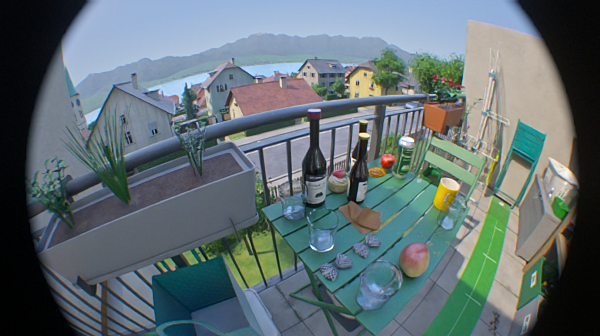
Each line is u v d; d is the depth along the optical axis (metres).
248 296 0.713
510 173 1.468
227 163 0.443
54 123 0.629
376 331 0.298
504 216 1.324
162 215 0.305
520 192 1.292
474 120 1.748
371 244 0.490
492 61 1.124
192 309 0.621
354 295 0.379
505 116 1.358
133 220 0.268
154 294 0.409
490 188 1.765
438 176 1.556
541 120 0.946
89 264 0.222
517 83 1.077
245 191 0.399
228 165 0.435
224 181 0.356
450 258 1.121
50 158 0.582
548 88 0.747
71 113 0.878
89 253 0.217
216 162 0.448
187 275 0.525
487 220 1.355
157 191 0.352
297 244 0.514
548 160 0.961
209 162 0.450
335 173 0.696
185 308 0.584
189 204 0.333
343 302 0.367
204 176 0.398
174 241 0.351
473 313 0.711
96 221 0.255
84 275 0.217
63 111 0.746
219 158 0.465
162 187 0.364
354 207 0.593
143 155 0.381
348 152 0.850
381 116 0.849
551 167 0.807
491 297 0.750
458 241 1.235
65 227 0.217
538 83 0.840
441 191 0.564
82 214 0.263
